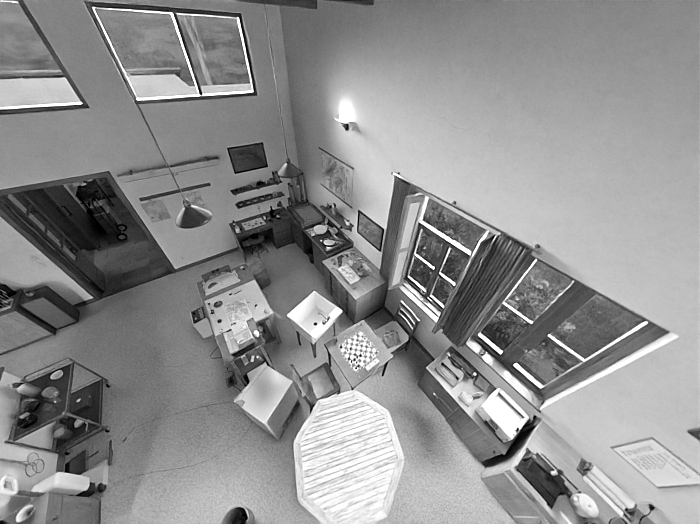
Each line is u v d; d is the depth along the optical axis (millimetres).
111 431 3125
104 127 3388
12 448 2462
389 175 3161
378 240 3943
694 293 1421
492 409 2682
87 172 3541
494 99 1877
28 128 3014
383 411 2789
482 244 2235
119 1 2885
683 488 1826
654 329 1707
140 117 3543
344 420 2709
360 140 3373
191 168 4096
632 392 1861
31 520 2045
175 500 2692
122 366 3723
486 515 2696
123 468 2870
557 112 1610
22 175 3197
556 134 1656
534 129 1744
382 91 2737
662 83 1244
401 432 3234
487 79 1864
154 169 3851
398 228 3282
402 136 2745
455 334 3119
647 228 1476
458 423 3059
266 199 5282
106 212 5813
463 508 2730
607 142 1477
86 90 3113
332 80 3379
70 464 2875
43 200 4696
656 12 1183
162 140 3835
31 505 2085
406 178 2937
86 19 2822
